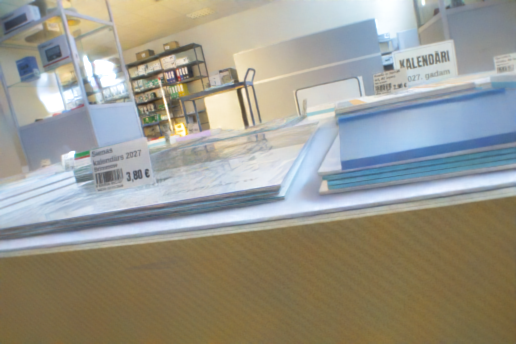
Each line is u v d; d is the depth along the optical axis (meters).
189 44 8.203
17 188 0.433
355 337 0.169
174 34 8.731
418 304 0.157
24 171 1.461
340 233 0.157
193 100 4.089
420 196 0.154
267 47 4.784
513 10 1.583
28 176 0.979
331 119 0.725
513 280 0.143
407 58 1.134
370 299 0.162
